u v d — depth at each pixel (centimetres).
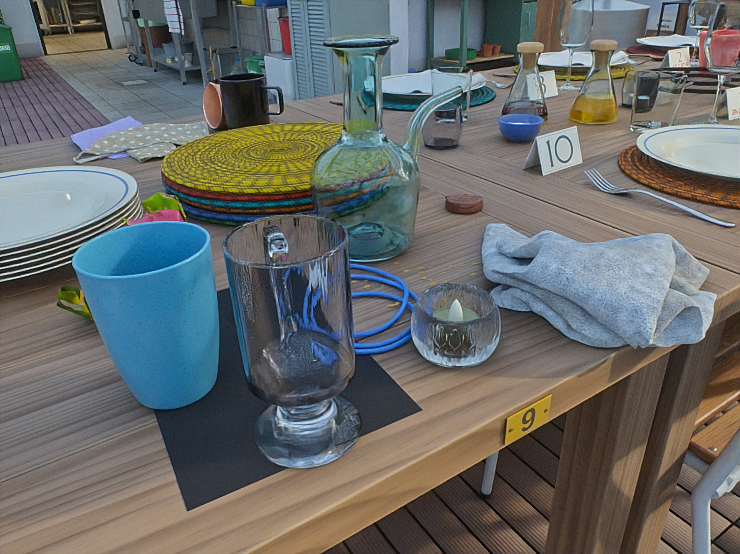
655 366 60.0
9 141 413.7
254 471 35.1
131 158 96.5
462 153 92.3
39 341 48.6
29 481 35.1
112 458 36.5
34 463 36.4
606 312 43.4
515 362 43.8
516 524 117.6
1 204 68.0
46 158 98.3
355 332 48.1
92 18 1265.0
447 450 36.8
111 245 39.8
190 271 35.7
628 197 72.9
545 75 127.1
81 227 59.5
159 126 106.1
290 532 31.5
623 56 153.0
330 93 382.1
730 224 63.7
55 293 55.9
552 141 82.2
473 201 69.7
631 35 312.4
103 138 100.3
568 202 72.1
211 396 41.5
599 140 96.1
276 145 82.0
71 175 73.3
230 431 38.2
